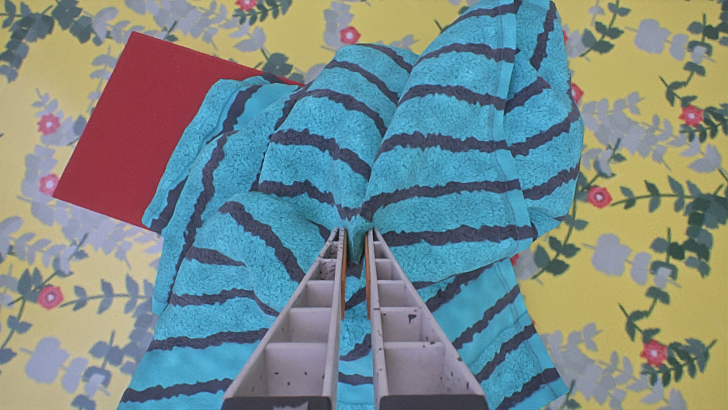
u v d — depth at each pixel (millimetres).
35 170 240
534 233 224
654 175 237
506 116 217
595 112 244
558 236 231
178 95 238
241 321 206
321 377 101
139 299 226
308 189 194
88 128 234
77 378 219
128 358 220
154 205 214
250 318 206
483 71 201
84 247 232
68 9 260
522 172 204
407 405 82
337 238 171
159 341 207
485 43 201
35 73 252
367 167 180
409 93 189
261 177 190
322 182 194
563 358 218
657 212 233
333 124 189
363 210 162
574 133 212
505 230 184
